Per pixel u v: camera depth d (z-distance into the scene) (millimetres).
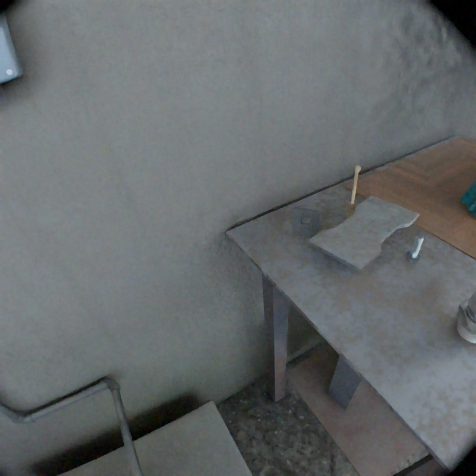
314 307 413
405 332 358
